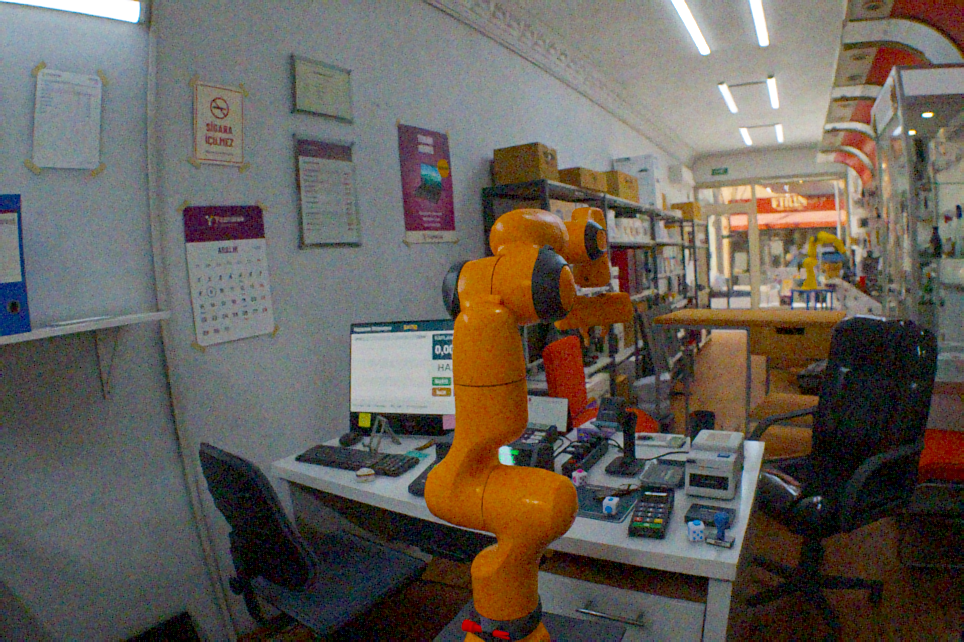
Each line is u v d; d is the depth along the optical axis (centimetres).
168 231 154.3
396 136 247.8
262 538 124.0
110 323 114.2
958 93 175.5
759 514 249.8
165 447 153.7
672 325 292.0
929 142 229.3
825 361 433.3
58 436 123.7
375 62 233.0
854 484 140.2
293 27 191.2
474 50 304.1
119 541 137.4
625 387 419.9
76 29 119.5
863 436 169.2
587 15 333.2
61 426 124.6
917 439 146.2
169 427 155.2
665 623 106.6
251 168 180.7
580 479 139.4
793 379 489.3
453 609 201.6
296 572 125.2
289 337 198.2
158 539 149.0
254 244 183.3
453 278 84.1
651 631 108.7
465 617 101.1
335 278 218.0
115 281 139.5
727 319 269.5
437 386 191.4
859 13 190.7
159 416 152.3
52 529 119.6
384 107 239.8
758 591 187.2
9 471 110.4
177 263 157.7
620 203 402.5
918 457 148.4
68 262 126.5
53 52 114.9
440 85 276.3
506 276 79.5
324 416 213.1
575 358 297.3
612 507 120.7
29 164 113.8
